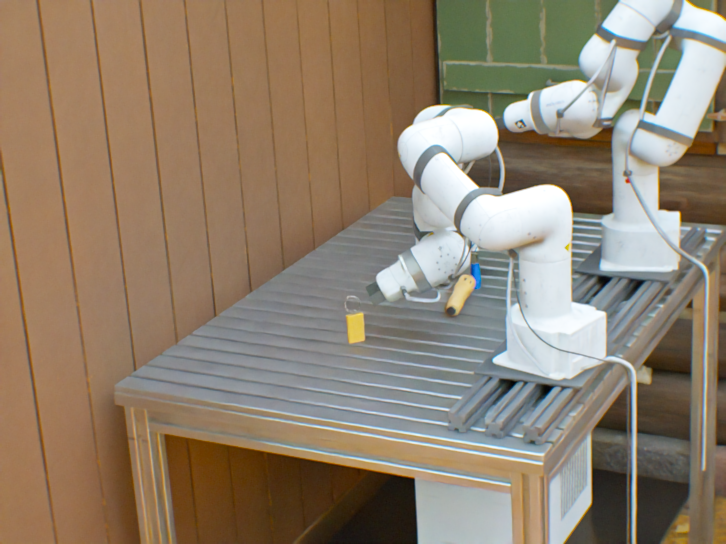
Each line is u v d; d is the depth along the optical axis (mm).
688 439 3812
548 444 2228
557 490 3047
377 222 3254
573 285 2746
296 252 3158
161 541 2606
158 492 2580
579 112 2657
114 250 2572
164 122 2668
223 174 2865
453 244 2572
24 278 2363
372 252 3073
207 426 2485
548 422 2241
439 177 2330
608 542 3114
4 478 2369
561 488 3067
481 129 2429
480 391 2343
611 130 3575
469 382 2450
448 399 2394
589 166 3663
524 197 2304
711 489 3277
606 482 3354
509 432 2273
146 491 2594
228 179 2883
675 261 2771
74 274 2480
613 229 2778
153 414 2515
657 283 2731
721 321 3692
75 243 2472
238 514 3051
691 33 2607
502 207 2276
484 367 2412
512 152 3750
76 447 2532
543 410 2271
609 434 3878
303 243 3182
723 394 3744
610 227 2786
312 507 3346
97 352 2558
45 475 2471
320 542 3384
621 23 2651
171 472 2808
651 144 2639
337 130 3269
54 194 2409
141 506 2597
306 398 2430
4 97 2276
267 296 2873
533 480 2227
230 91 2857
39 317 2407
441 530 3100
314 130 3175
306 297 2855
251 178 2961
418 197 2559
